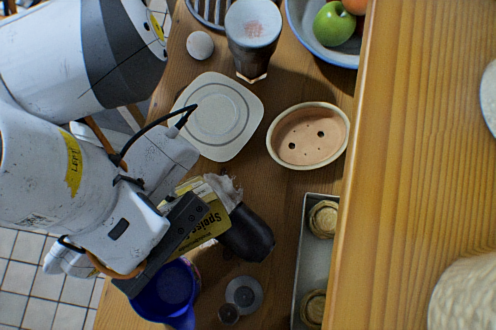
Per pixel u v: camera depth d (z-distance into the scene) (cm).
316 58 83.6
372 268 25.6
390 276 25.5
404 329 24.8
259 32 66.2
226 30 67.2
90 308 154.9
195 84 76.3
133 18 33.6
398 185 26.8
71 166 33.9
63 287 156.7
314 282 73.6
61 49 32.8
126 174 42.1
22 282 157.1
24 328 153.4
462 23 29.4
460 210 26.4
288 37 84.6
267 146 75.4
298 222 76.1
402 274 25.5
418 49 28.9
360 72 29.3
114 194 40.1
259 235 68.9
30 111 35.3
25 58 33.2
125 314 72.5
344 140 75.6
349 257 25.7
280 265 74.4
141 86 35.4
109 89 34.4
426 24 29.4
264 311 72.6
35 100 34.6
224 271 74.1
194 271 65.8
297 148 78.3
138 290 46.0
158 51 35.6
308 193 74.1
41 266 158.5
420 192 26.7
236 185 77.7
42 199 31.9
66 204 34.4
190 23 85.4
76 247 42.8
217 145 73.3
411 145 27.4
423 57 28.8
